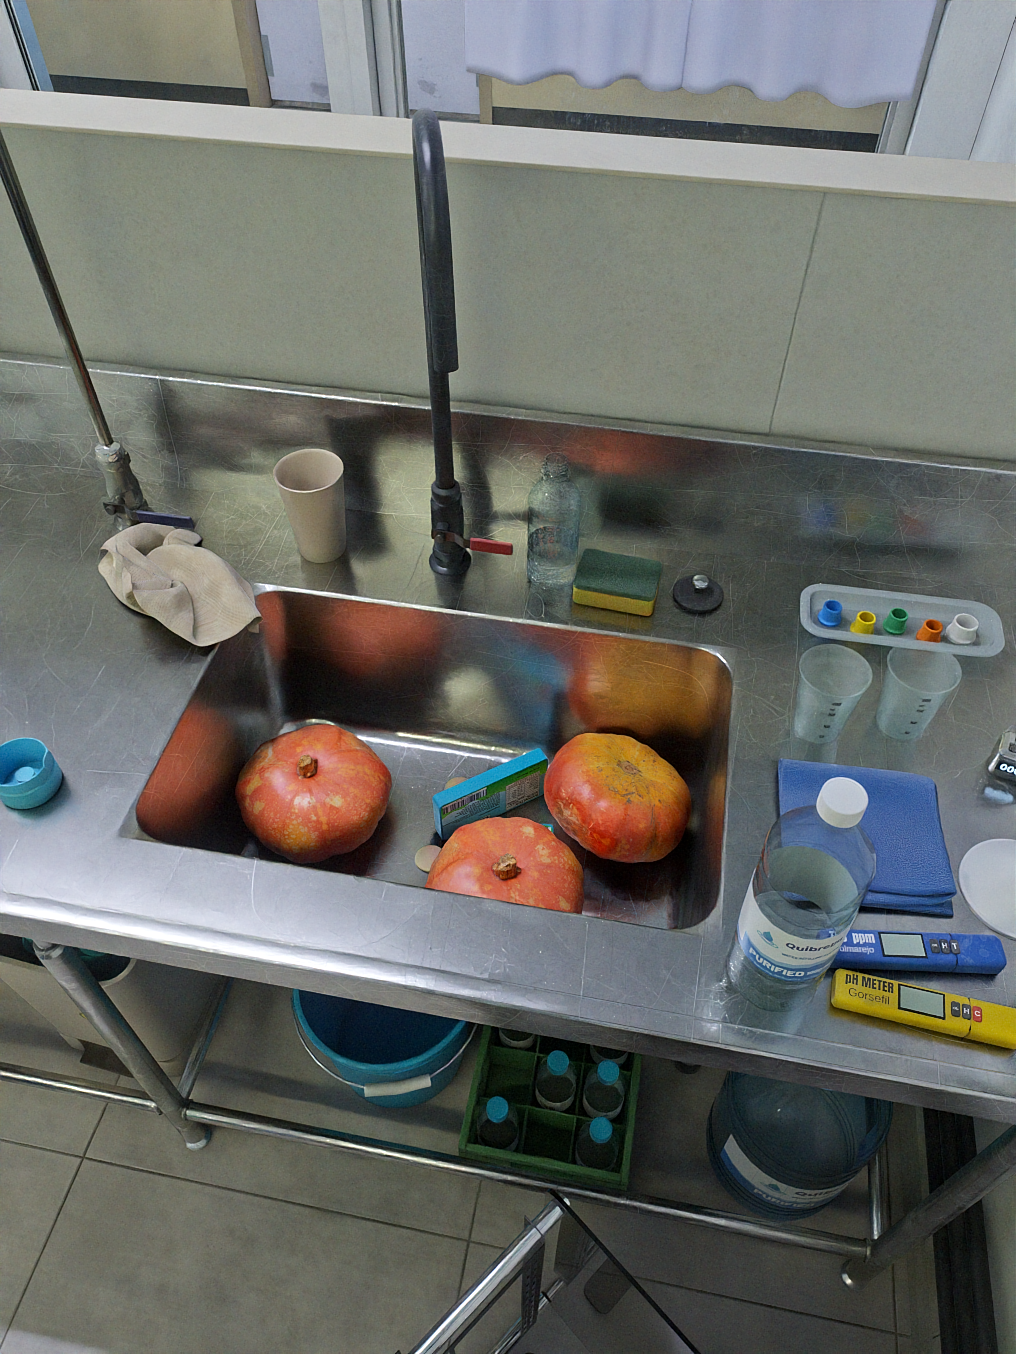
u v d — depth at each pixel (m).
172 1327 1.376
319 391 1.165
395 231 1.024
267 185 1.013
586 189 0.956
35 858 0.947
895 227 0.929
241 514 1.276
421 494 1.242
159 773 1.028
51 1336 1.370
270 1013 1.666
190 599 1.149
